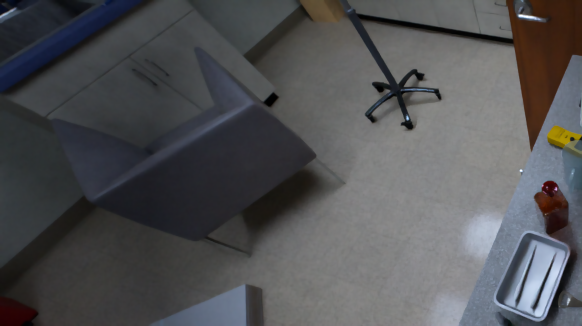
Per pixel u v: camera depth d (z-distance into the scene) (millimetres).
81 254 1955
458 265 1806
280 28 2877
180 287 1823
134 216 1378
